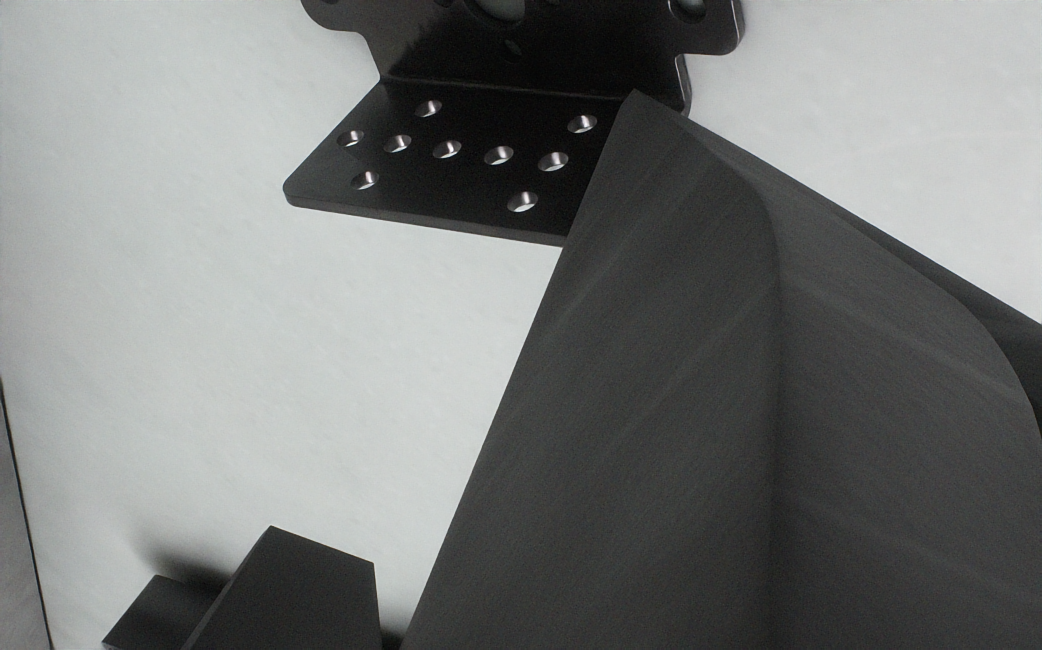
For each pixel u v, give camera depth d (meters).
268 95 0.194
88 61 0.210
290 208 0.211
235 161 0.210
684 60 0.153
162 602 0.337
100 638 0.422
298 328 0.235
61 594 0.410
